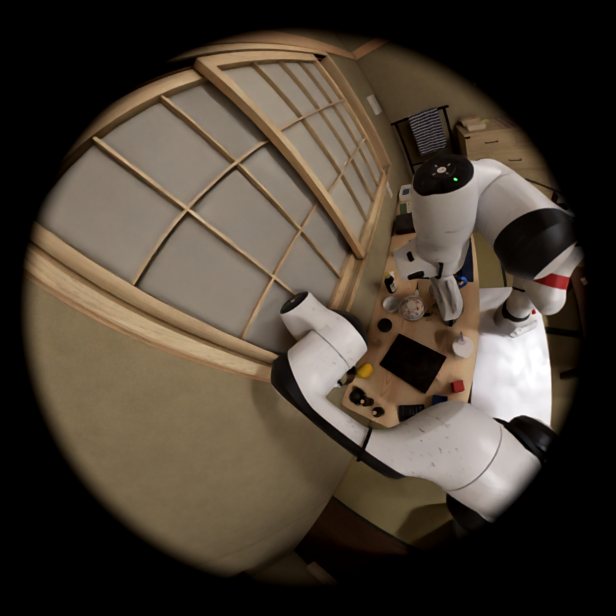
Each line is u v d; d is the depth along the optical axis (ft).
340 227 1.818
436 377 1.675
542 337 1.107
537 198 0.206
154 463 0.667
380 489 2.587
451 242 0.527
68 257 0.380
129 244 0.656
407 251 0.858
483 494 0.203
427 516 1.636
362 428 0.567
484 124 1.634
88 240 0.477
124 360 0.620
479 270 3.440
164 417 0.766
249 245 1.221
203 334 0.981
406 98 2.578
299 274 1.622
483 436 0.310
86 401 0.436
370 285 2.556
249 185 1.129
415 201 0.500
